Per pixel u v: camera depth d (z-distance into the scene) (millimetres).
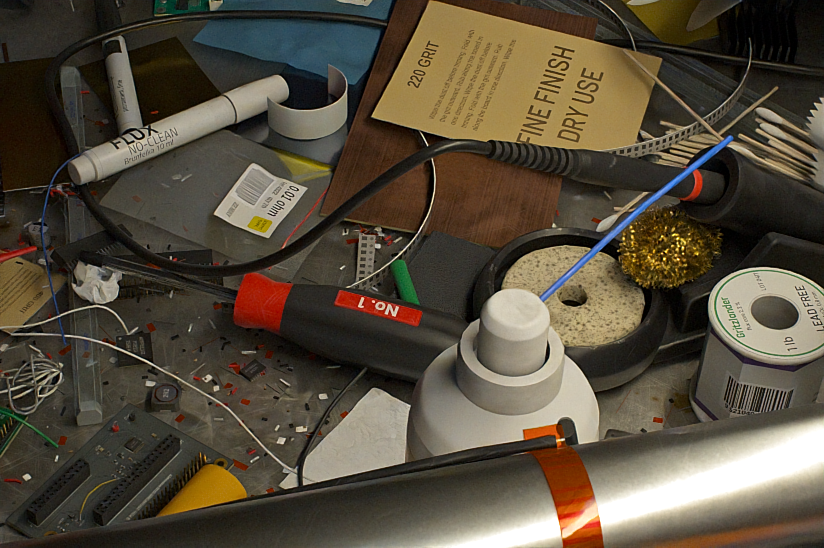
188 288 765
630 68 909
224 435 736
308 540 384
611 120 881
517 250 792
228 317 788
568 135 870
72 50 899
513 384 520
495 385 521
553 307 765
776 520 404
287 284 758
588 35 935
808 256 765
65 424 737
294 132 869
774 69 927
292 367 765
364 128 876
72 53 899
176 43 937
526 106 884
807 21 977
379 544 386
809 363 710
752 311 731
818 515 407
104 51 913
